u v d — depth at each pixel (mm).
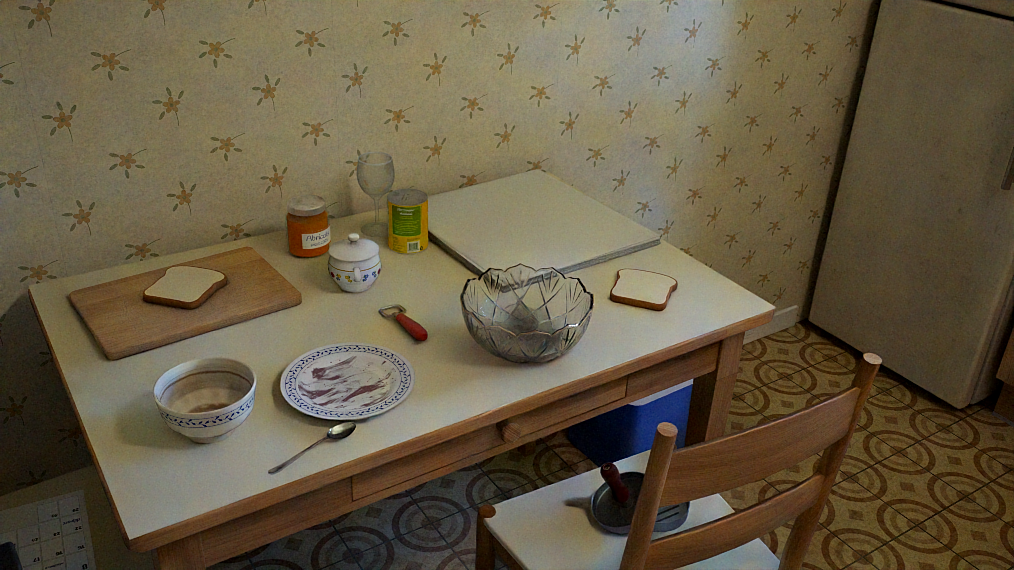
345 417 1282
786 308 2983
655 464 1100
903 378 2794
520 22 1959
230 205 1776
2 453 1737
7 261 1594
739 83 2411
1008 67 2250
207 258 1666
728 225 2639
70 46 1504
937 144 2456
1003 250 2371
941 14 2362
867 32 2611
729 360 1678
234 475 1197
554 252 1742
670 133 2350
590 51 2096
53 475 1815
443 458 1384
